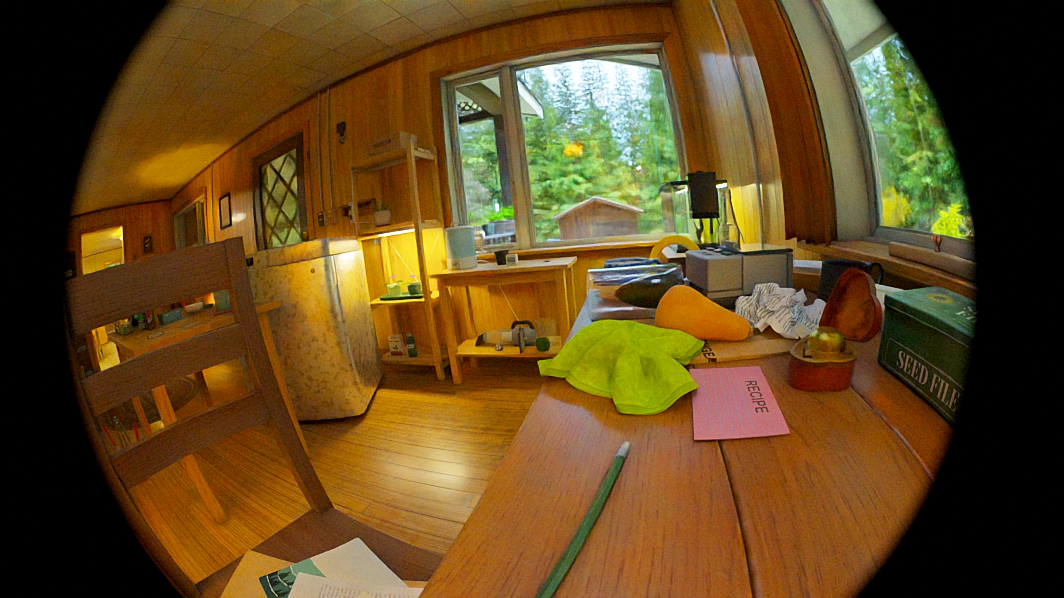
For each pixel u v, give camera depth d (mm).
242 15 1063
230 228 3197
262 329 1240
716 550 124
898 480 94
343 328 1712
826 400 216
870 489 106
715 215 1342
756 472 172
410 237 2536
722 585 101
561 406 311
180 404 1770
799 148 629
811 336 259
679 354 350
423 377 2347
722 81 1291
